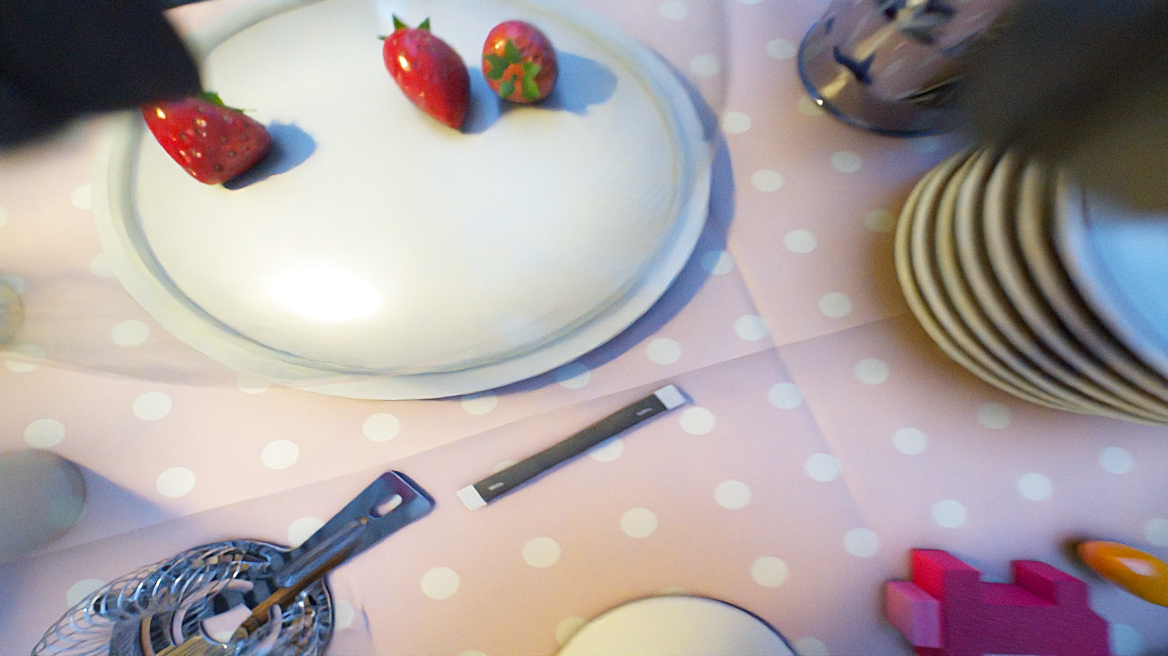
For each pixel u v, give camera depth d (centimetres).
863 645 13.3
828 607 13.5
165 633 12.5
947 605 12.4
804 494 14.0
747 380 14.5
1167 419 10.6
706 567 13.5
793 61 16.7
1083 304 9.3
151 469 13.3
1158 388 9.1
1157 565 12.1
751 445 14.2
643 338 14.6
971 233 11.2
